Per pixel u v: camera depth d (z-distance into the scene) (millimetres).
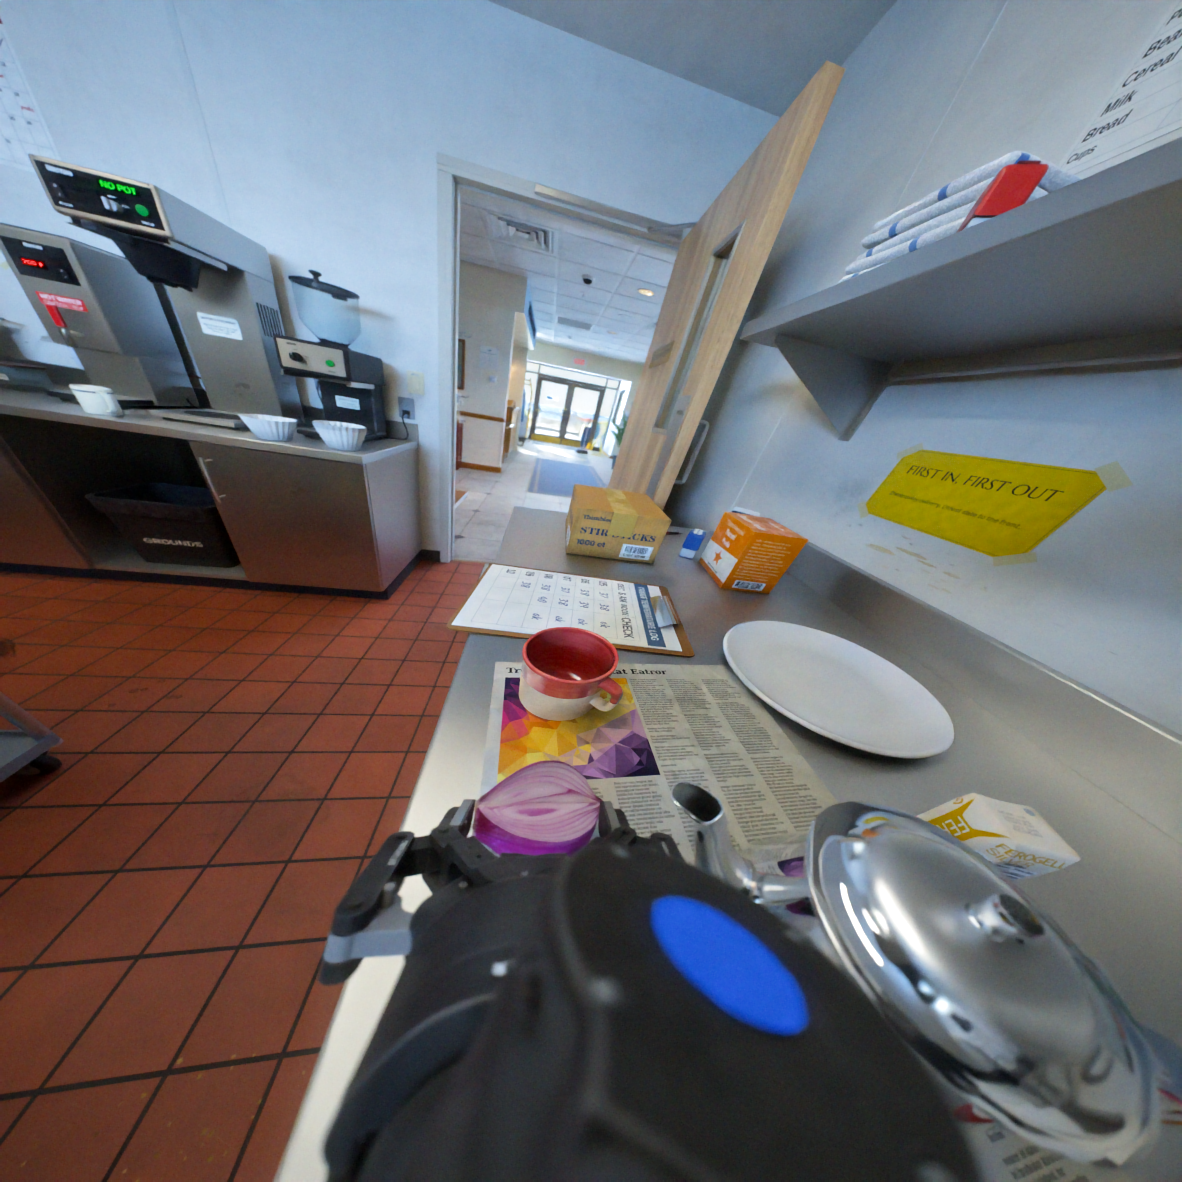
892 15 888
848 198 934
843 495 799
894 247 506
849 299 477
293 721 1104
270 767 970
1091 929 254
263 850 805
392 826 892
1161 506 392
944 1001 116
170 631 1354
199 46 1056
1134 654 394
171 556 1531
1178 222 257
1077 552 446
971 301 422
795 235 1135
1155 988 228
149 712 1052
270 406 1472
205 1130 508
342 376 1289
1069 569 451
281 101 1131
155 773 909
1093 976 135
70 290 1150
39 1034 554
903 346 614
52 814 800
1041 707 434
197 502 1614
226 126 1151
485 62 1121
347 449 1294
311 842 834
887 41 890
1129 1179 160
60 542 1372
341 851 828
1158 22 453
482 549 2578
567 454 9010
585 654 379
